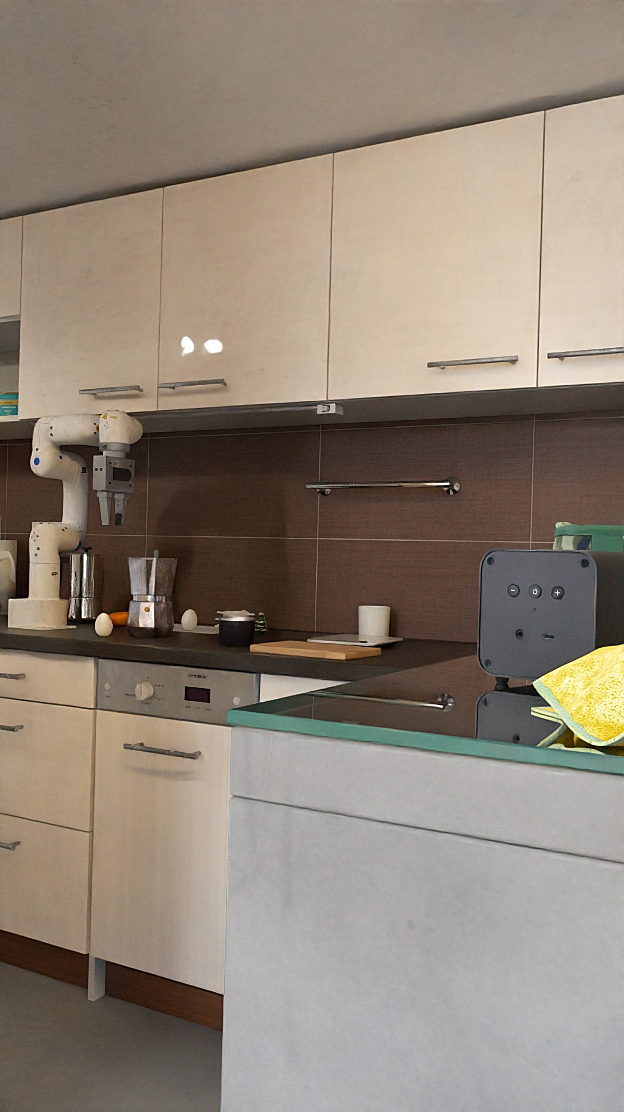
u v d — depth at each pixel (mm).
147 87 2020
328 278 2269
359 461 2613
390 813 485
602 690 476
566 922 442
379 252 2205
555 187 2011
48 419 2558
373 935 488
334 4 1698
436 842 473
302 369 2300
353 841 494
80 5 1723
